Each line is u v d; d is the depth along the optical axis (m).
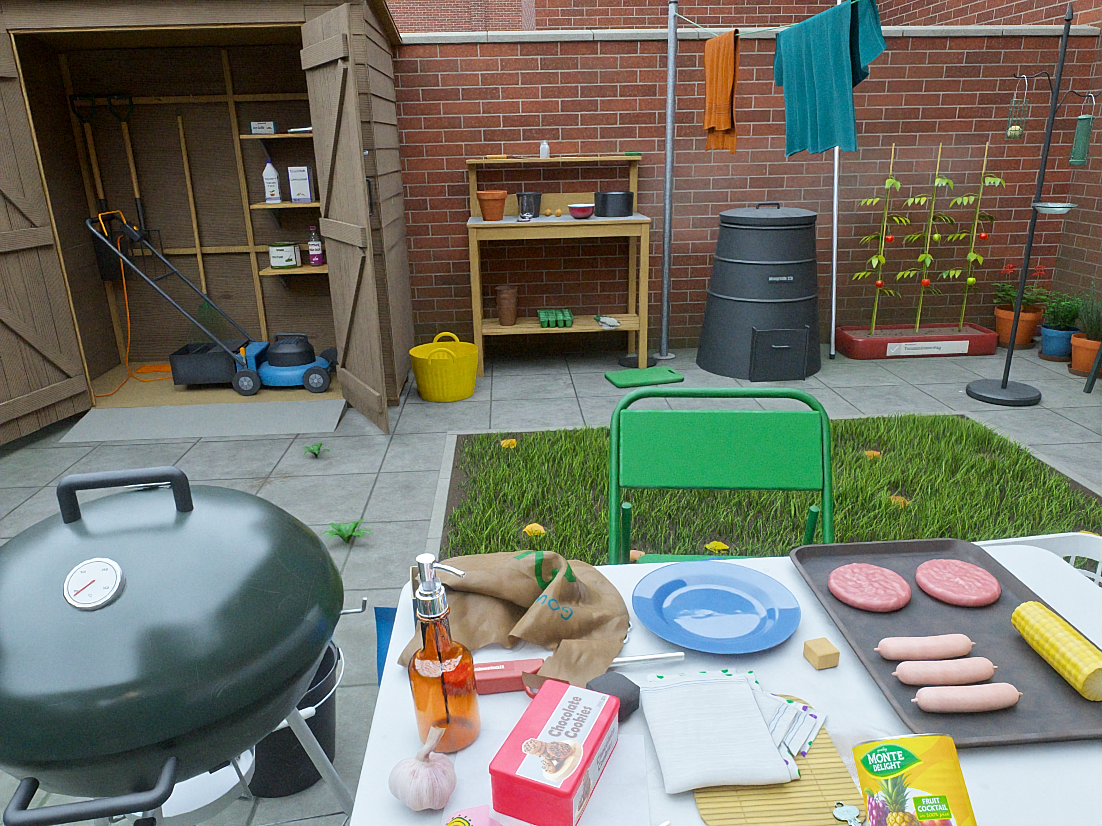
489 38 4.324
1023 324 4.746
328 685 1.606
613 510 1.563
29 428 3.552
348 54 2.943
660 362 4.705
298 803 1.599
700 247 4.792
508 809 0.668
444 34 4.349
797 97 2.508
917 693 0.780
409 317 4.622
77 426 3.759
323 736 1.629
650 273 4.828
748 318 4.263
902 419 3.534
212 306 4.272
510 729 0.773
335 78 3.123
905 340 4.634
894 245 4.853
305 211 4.533
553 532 2.680
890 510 2.708
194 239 4.546
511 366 4.692
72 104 4.198
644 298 4.390
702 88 4.486
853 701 0.800
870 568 1.009
